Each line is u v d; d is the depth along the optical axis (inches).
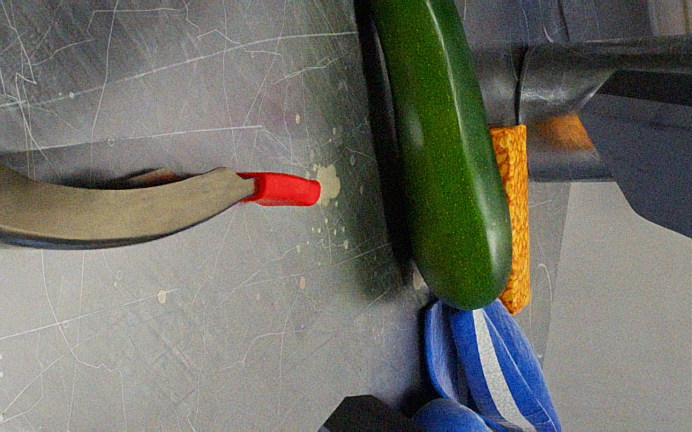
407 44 18.61
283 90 16.06
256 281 15.31
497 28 26.97
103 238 10.42
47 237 9.67
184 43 13.53
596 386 57.02
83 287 11.67
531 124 28.56
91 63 11.78
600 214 44.30
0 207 9.10
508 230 20.36
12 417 10.64
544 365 56.44
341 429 4.41
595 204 43.81
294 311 16.44
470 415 20.68
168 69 13.19
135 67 12.55
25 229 9.39
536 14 30.77
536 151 28.85
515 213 26.45
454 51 18.78
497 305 24.97
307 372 16.88
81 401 11.65
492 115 26.58
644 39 28.42
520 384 22.73
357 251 18.71
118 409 12.27
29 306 10.87
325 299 17.49
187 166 13.60
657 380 54.89
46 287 11.11
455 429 20.27
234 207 14.72
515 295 26.57
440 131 19.12
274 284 15.82
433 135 19.15
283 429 16.12
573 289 49.58
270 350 15.72
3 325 10.52
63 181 11.35
